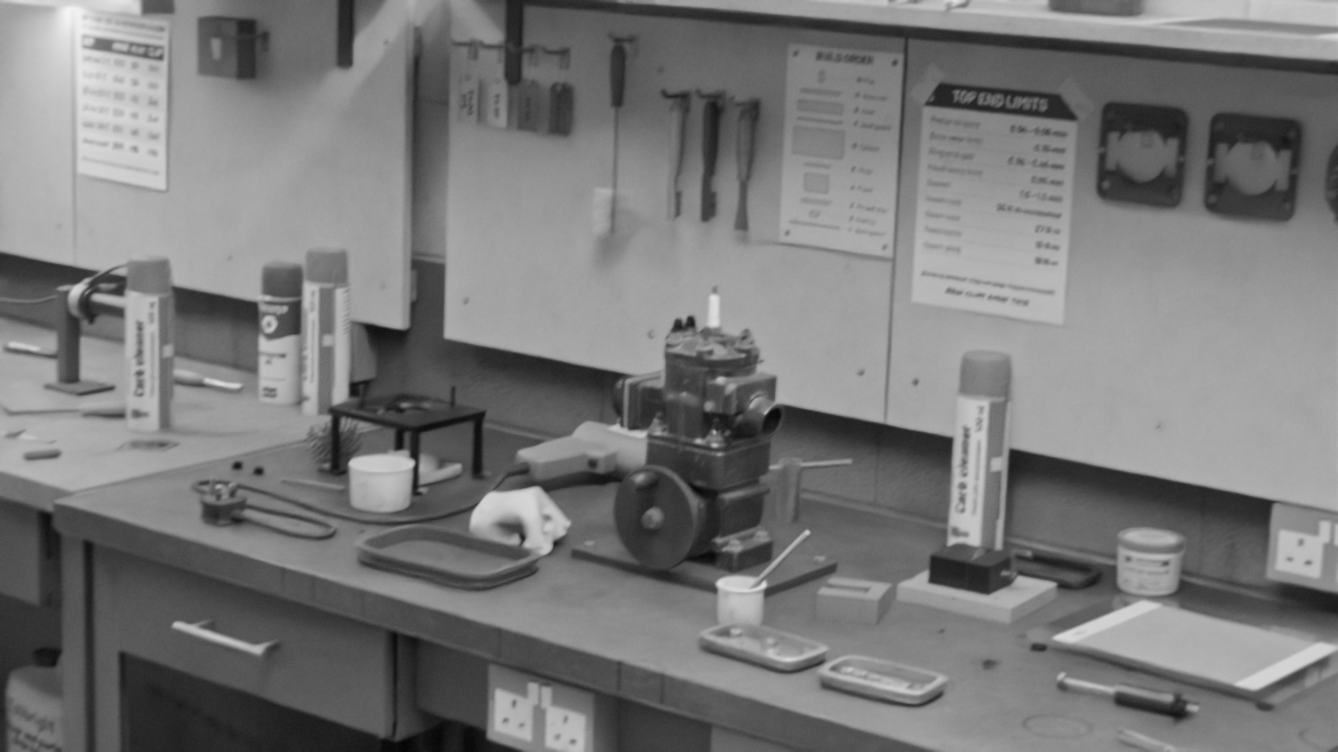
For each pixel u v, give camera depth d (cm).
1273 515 282.1
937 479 314.1
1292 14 277.1
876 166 308.6
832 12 287.0
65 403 362.1
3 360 389.7
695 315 329.5
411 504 313.8
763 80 317.6
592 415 347.4
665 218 330.3
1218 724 243.8
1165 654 260.2
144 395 344.8
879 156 308.1
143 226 394.1
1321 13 275.1
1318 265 275.6
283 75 370.3
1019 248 298.2
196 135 383.7
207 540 294.5
